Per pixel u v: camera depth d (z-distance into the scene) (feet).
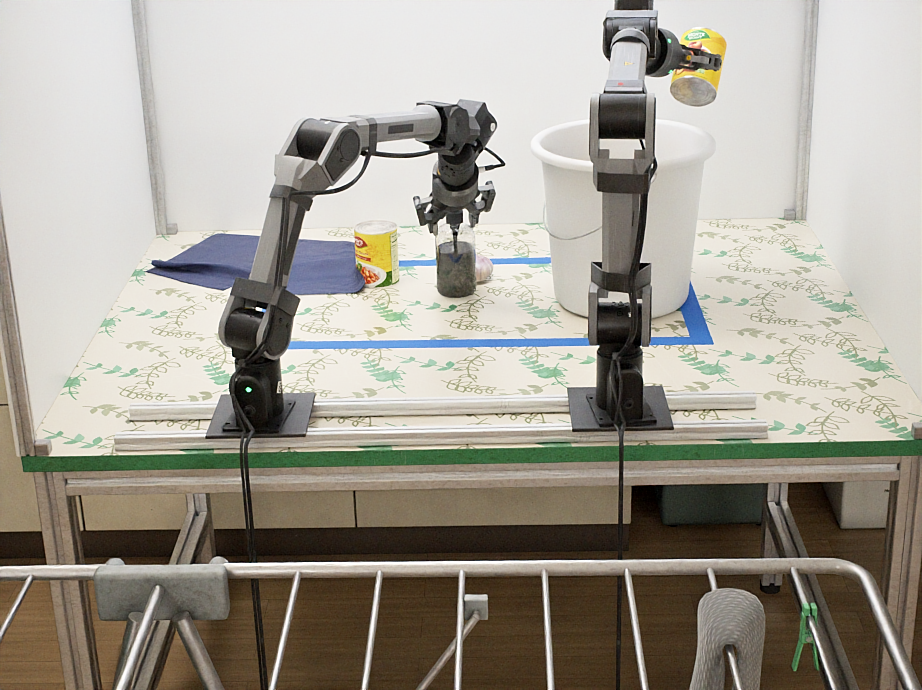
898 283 7.552
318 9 9.370
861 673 9.780
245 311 6.927
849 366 7.614
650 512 11.809
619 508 6.814
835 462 6.932
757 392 7.364
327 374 7.726
